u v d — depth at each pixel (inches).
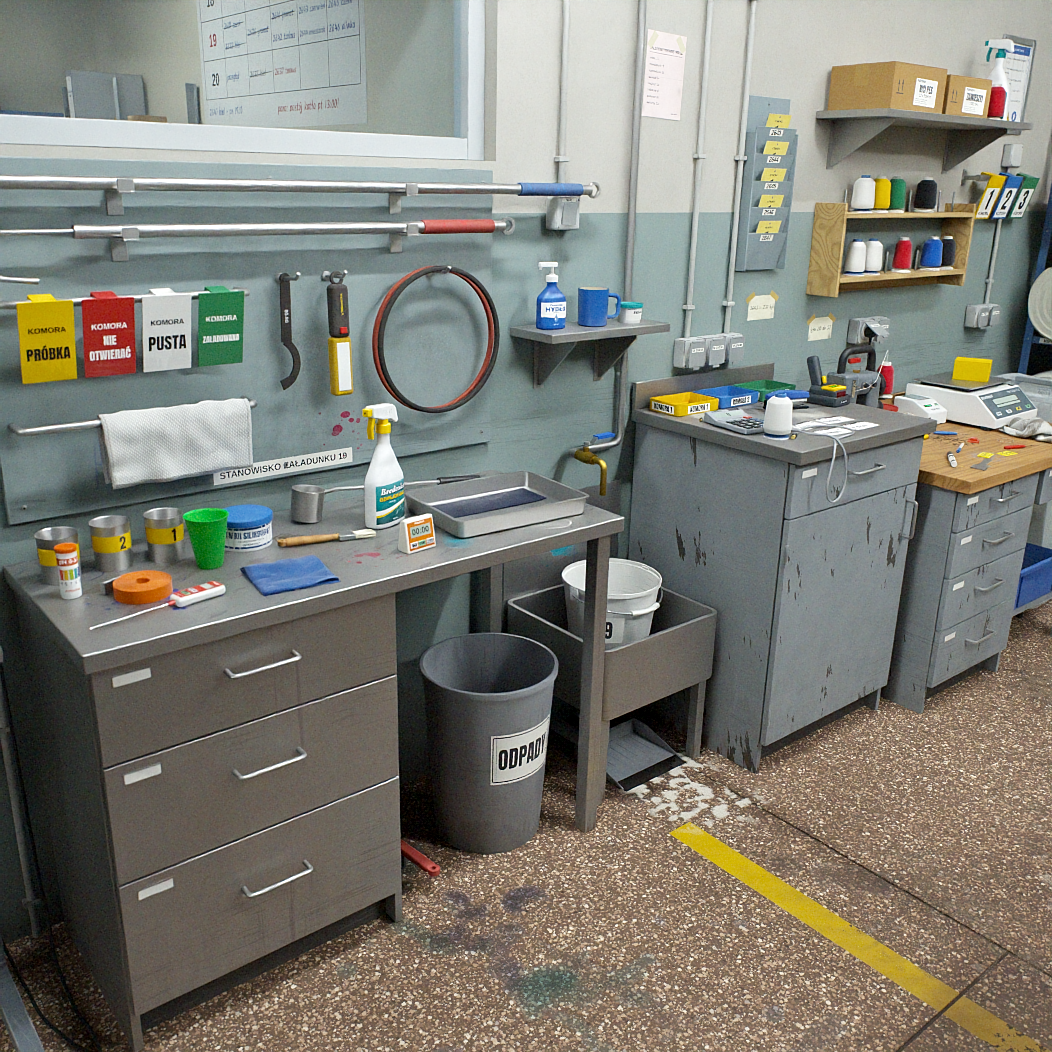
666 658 106.37
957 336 159.46
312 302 87.67
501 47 93.69
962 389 142.39
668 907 91.95
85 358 74.88
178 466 80.65
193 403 83.30
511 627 111.66
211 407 81.39
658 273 114.16
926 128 139.60
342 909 83.86
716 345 120.06
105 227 73.82
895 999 82.10
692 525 113.40
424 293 94.60
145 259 77.93
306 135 85.98
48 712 76.77
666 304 116.27
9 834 83.58
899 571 120.28
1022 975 84.90
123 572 76.65
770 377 130.75
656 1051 76.69
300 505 87.32
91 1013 79.02
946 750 118.64
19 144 72.78
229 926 77.05
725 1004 81.23
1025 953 87.36
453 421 100.59
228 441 82.68
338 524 88.21
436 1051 76.27
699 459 110.75
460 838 98.60
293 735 76.20
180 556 79.30
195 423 80.60
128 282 77.57
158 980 74.27
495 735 93.46
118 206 75.56
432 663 100.68
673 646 106.60
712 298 120.96
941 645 123.64
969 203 151.56
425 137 93.17
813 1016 80.24
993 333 166.54
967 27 139.52
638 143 105.70
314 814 79.42
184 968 75.44
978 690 133.01
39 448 76.62
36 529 78.63
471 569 81.81
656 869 97.00
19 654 80.29
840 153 126.67
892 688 129.14
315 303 87.87
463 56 94.26
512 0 93.13
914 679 126.41
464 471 103.93
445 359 98.05
